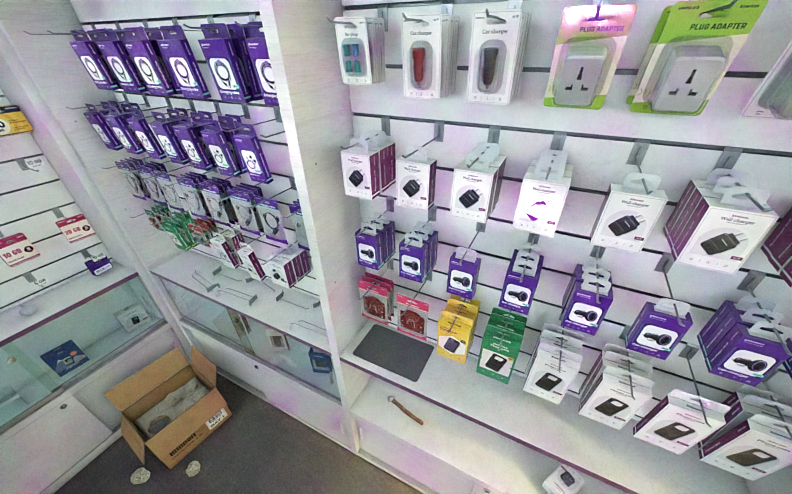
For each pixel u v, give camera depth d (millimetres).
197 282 1530
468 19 630
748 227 484
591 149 650
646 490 809
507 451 1241
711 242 516
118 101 1340
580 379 978
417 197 723
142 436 1618
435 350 1182
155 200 1384
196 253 1742
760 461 691
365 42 620
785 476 726
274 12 579
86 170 1326
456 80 698
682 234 557
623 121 602
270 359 1607
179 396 1761
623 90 579
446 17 573
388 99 792
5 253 1265
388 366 1120
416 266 849
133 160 1358
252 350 1608
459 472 1205
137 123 1101
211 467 1672
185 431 1633
